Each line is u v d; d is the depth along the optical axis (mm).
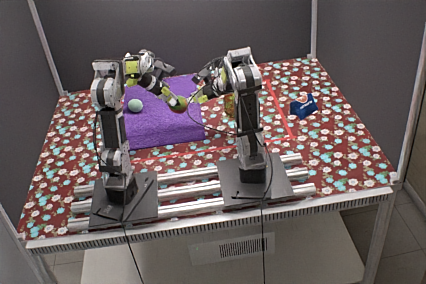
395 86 1338
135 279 1930
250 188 1383
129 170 1372
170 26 1996
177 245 2067
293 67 2095
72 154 1718
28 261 618
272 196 1356
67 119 1940
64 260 2346
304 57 2340
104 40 2001
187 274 1924
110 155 1320
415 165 2334
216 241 1870
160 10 1945
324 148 1573
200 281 1886
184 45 2062
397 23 1253
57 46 1991
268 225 1906
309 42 2120
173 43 2049
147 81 1546
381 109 1472
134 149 1693
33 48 1832
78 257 2355
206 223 1348
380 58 1414
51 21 1915
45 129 1846
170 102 1585
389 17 1297
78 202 1440
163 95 1595
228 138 1688
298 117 1750
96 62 1295
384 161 1477
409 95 1255
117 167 1310
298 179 1448
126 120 1868
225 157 1596
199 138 1702
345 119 1703
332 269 1854
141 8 1929
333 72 1919
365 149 1541
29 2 1831
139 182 1466
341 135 1623
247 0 1959
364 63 1556
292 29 2069
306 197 1384
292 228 2072
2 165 1376
